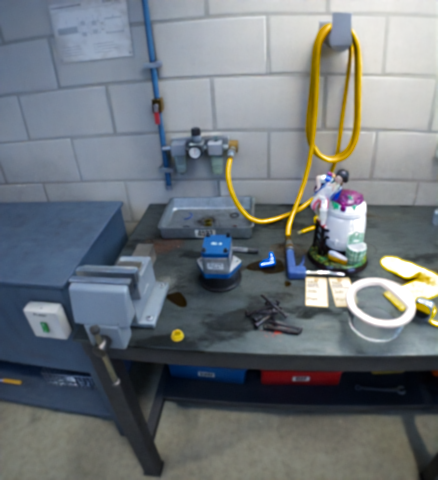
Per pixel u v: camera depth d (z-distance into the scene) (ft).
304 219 4.434
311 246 3.801
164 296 3.344
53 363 4.214
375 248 3.828
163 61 4.059
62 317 3.591
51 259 3.800
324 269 3.567
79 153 4.821
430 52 3.622
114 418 4.821
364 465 4.471
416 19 3.469
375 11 3.495
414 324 2.873
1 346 4.201
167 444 4.969
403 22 3.507
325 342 2.812
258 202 4.898
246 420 5.241
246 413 5.343
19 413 5.419
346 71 3.759
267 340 2.880
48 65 4.209
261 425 5.151
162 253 4.009
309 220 4.407
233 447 4.882
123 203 5.166
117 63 4.122
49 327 3.597
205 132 4.474
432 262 3.544
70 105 4.463
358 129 3.836
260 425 5.152
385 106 4.015
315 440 4.868
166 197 5.029
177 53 3.994
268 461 4.666
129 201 5.139
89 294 2.592
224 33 3.821
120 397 3.502
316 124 3.917
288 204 4.781
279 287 3.416
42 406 5.036
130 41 3.955
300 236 4.124
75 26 3.912
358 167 4.461
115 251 4.705
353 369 2.827
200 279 3.549
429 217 4.290
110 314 2.611
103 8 3.780
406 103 3.959
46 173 5.044
